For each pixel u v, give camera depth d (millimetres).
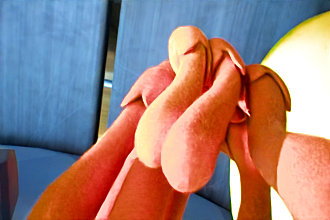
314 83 198
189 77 109
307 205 72
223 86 105
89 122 275
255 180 111
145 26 248
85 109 271
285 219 196
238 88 112
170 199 121
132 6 244
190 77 109
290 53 209
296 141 83
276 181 85
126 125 115
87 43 255
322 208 70
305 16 239
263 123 102
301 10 238
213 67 119
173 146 82
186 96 103
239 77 117
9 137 283
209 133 85
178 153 82
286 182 79
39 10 249
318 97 195
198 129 84
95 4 245
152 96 123
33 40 256
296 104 198
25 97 271
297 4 237
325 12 222
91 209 93
